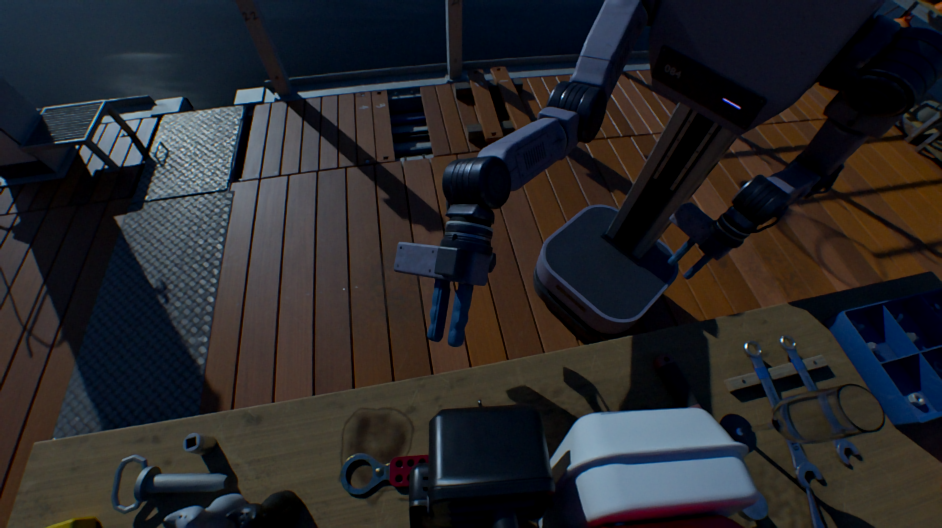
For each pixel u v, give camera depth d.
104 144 1.952
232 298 1.510
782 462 0.539
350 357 1.406
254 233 1.680
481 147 2.022
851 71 0.512
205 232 1.667
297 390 1.333
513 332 1.483
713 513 0.329
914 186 2.028
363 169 1.908
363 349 1.424
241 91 2.198
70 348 1.370
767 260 1.709
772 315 0.668
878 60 0.493
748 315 0.666
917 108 2.274
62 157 1.861
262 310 1.488
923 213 1.919
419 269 0.499
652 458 0.322
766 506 0.454
